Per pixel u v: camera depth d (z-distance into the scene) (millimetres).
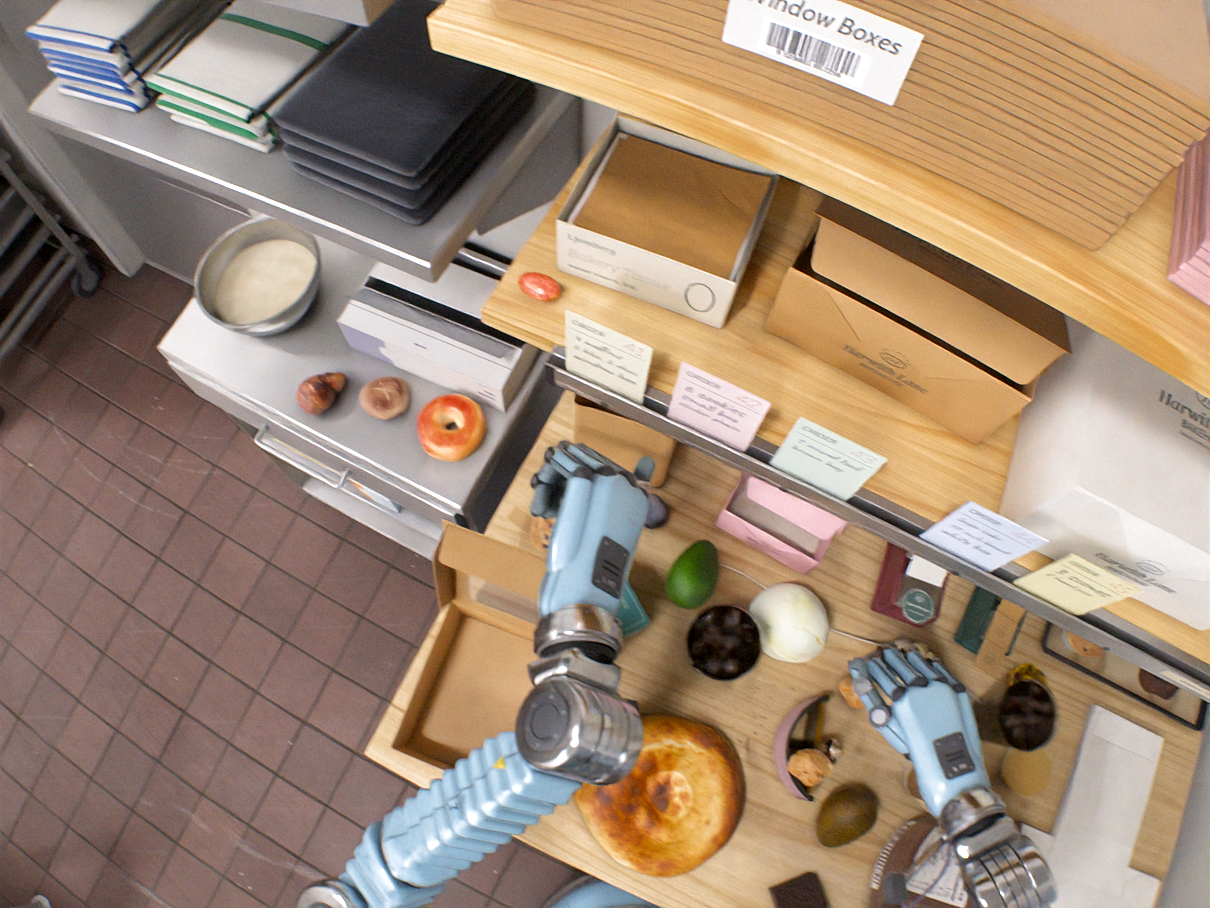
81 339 2174
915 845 875
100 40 626
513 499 1106
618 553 578
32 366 2135
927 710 651
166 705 1809
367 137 599
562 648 525
